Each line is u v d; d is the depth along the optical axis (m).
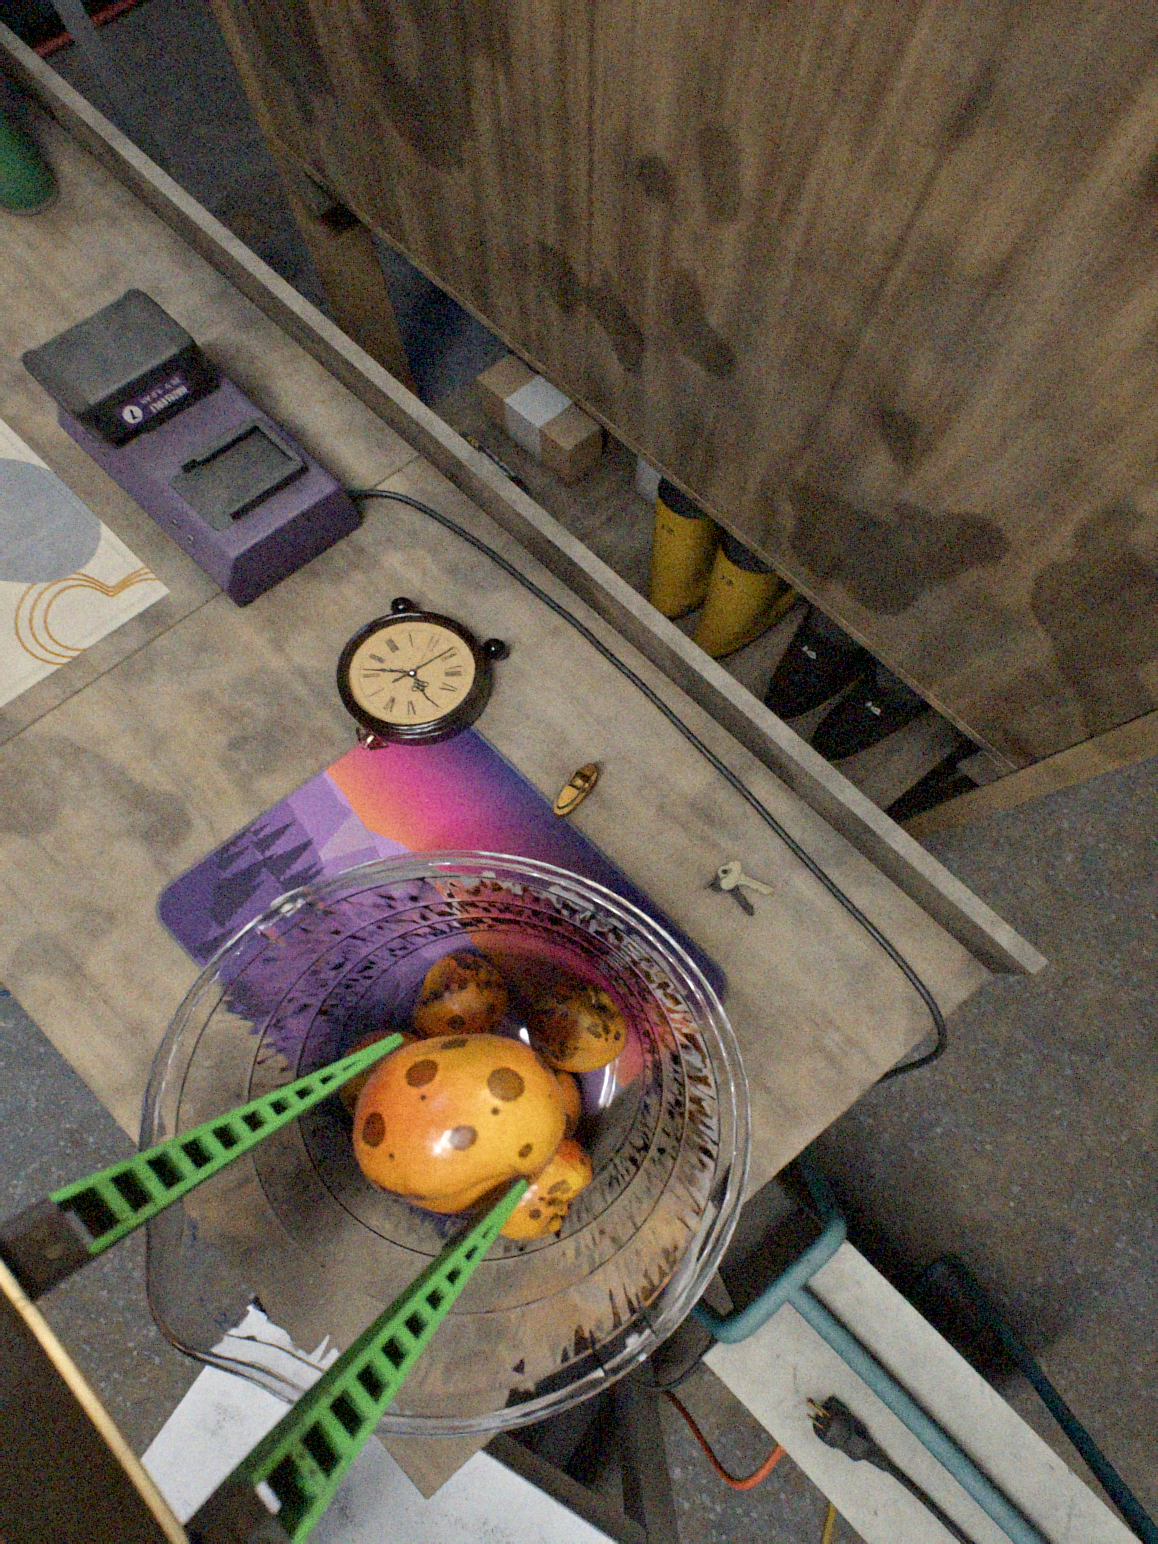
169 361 0.708
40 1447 0.182
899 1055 0.701
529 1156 0.298
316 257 1.248
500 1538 0.739
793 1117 0.689
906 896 0.733
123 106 1.108
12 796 0.751
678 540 1.261
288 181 1.125
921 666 0.856
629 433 0.947
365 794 0.751
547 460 1.619
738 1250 1.014
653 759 0.762
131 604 0.796
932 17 0.423
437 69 0.730
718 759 0.762
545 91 0.653
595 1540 0.739
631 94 0.593
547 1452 1.179
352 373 0.803
